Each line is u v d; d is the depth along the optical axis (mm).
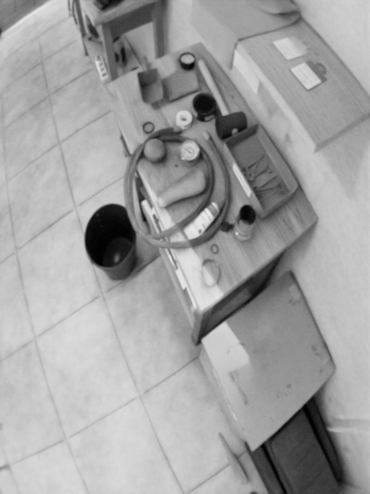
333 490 972
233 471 1288
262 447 1166
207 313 1013
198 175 820
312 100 474
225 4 571
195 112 943
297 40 535
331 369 978
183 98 997
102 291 1610
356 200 659
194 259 800
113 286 1622
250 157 911
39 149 1947
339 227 763
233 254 806
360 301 757
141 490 1249
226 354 1009
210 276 785
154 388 1442
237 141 916
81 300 1588
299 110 462
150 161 904
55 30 2502
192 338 1525
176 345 1519
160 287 1623
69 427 1345
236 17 551
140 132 943
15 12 2799
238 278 783
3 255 1666
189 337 1534
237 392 963
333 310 917
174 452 1328
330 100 478
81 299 1590
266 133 893
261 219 842
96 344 1509
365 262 692
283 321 1047
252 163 895
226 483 1268
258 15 560
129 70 1956
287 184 879
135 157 887
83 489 1227
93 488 1235
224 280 781
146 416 1390
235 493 1246
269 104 879
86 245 1433
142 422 1378
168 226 831
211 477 1283
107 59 1300
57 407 1378
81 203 1795
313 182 815
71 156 1917
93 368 1464
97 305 1581
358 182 631
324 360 990
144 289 1618
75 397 1405
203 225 815
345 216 723
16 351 1470
